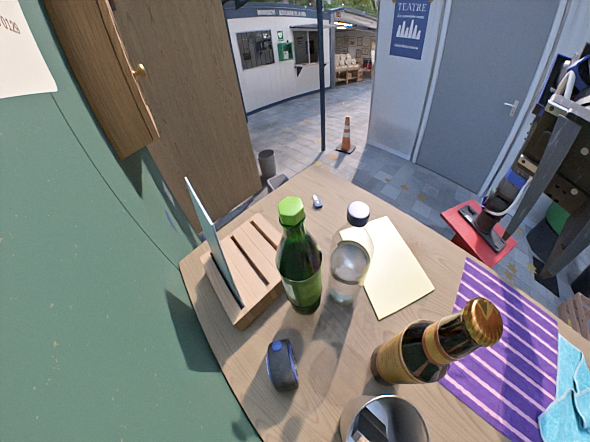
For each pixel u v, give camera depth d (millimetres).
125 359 99
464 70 1263
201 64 1043
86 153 177
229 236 400
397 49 1641
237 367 261
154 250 308
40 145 84
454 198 1744
